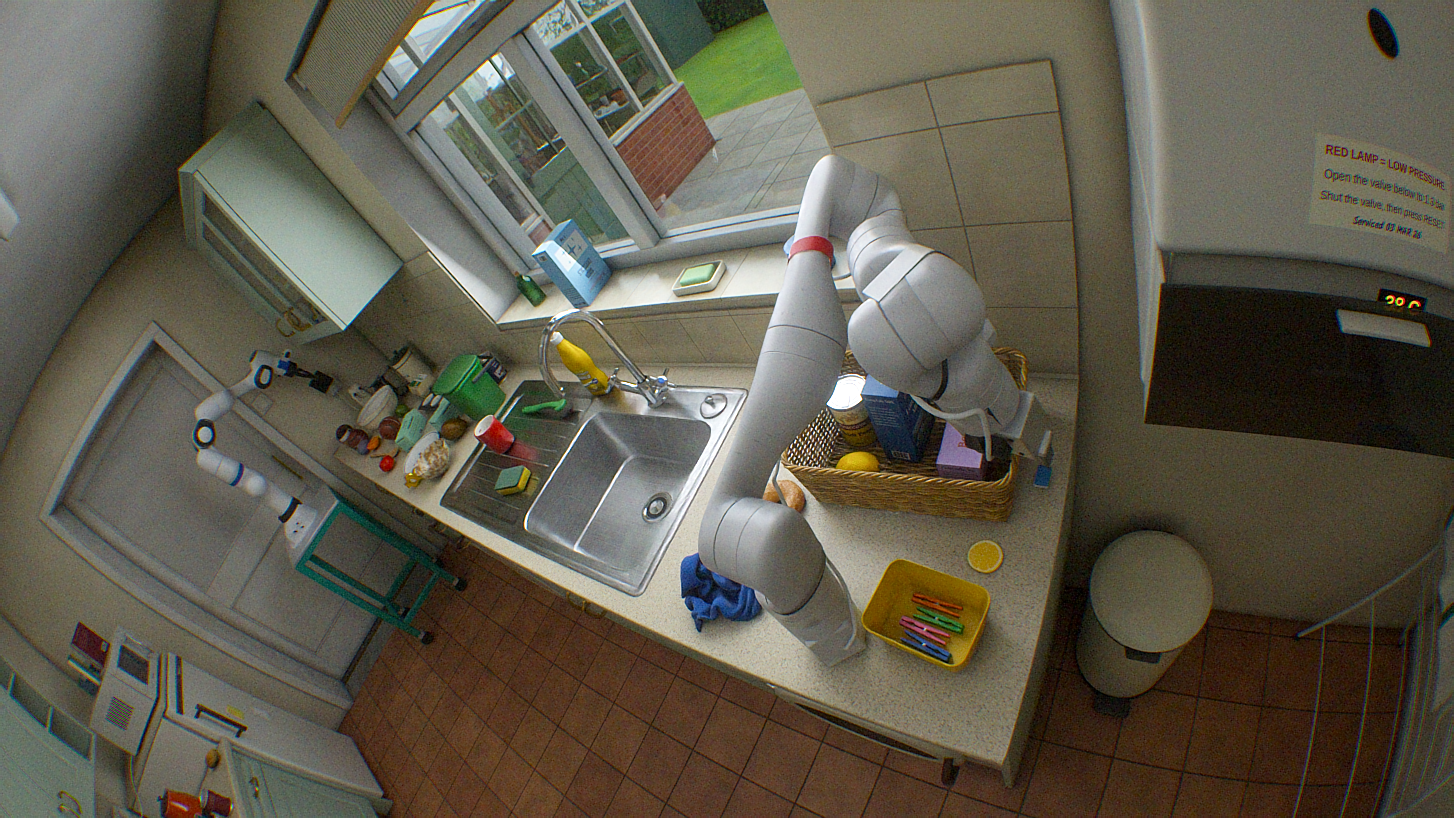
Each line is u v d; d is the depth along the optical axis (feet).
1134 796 3.126
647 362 4.699
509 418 5.468
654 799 5.161
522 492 4.493
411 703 7.839
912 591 2.397
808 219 1.937
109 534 5.691
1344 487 1.945
